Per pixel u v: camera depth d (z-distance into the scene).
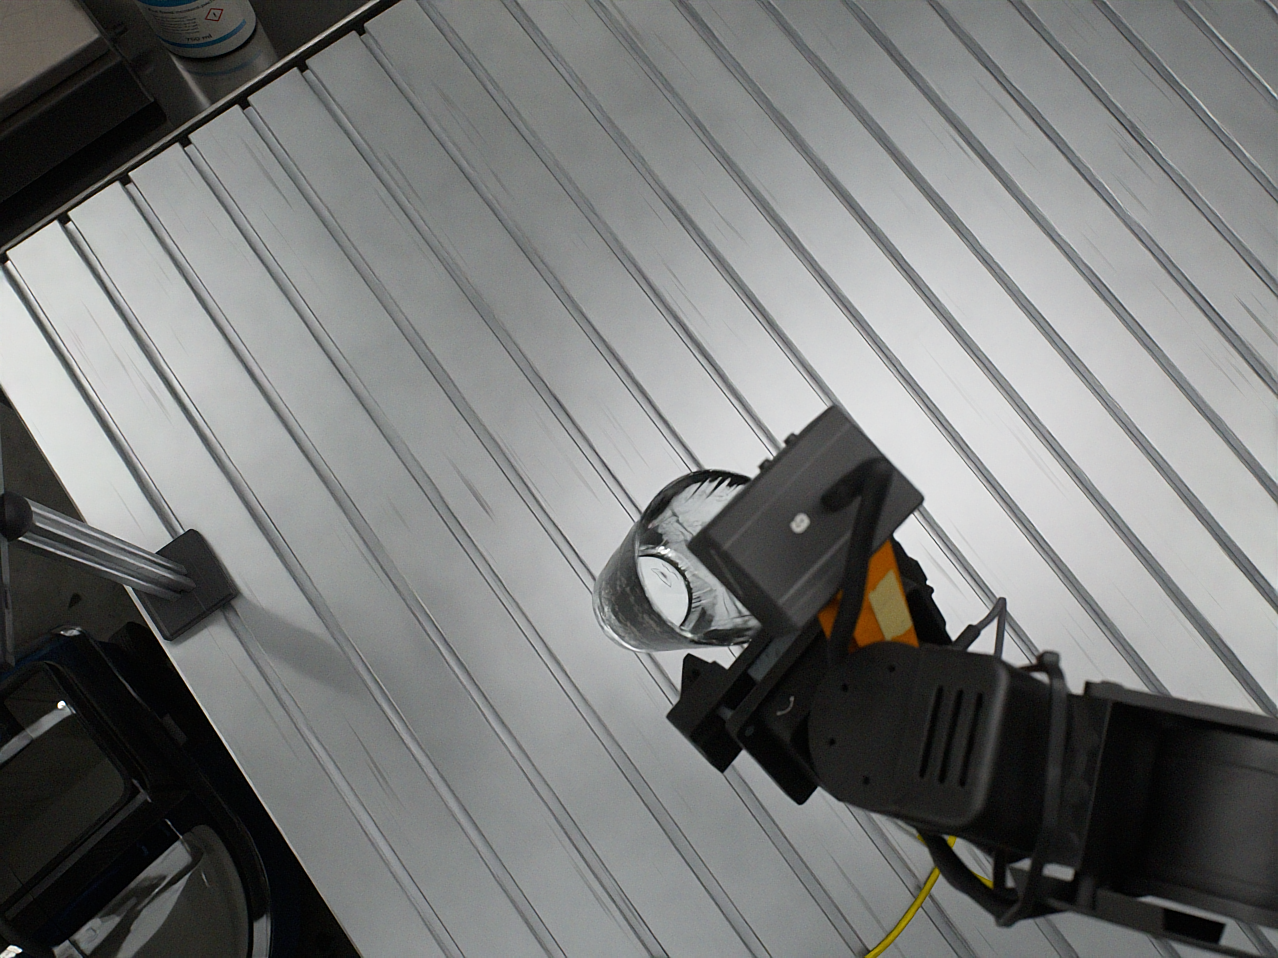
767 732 0.491
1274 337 0.928
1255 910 0.356
